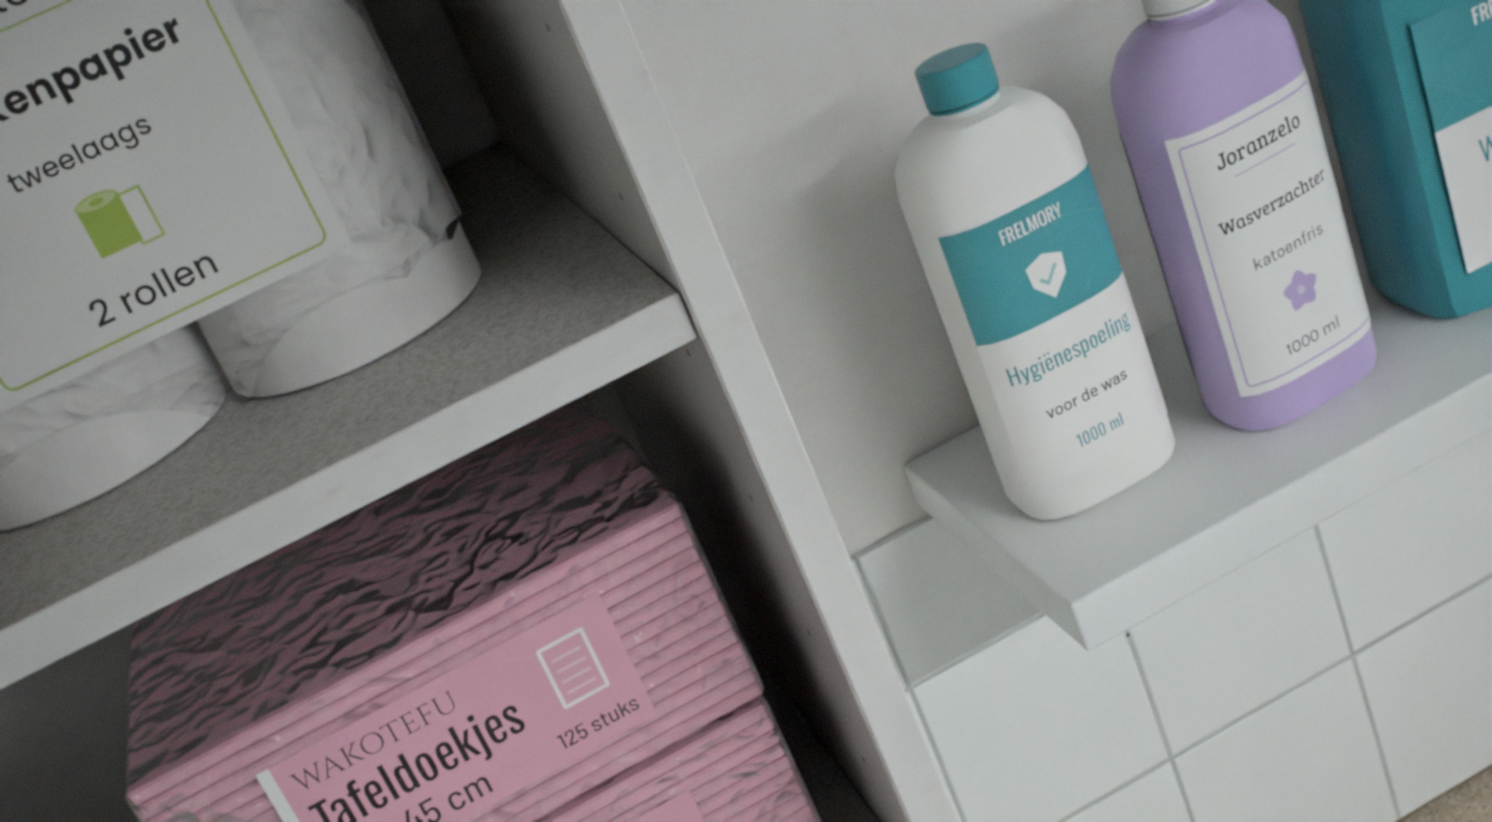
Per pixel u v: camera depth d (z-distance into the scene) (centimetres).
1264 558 115.2
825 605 63.1
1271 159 87.5
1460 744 125.1
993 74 86.1
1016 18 100.2
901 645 108.7
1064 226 87.4
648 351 58.8
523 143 82.6
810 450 104.0
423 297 65.4
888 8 97.8
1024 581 91.7
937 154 85.5
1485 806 123.4
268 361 64.7
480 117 90.7
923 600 108.3
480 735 65.8
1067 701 113.7
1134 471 92.7
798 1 96.1
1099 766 115.9
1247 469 90.4
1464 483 118.5
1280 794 121.3
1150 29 87.3
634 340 58.5
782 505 61.5
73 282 60.6
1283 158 87.8
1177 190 87.7
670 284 59.9
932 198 86.0
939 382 105.3
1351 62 91.3
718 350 59.1
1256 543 88.0
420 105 89.6
